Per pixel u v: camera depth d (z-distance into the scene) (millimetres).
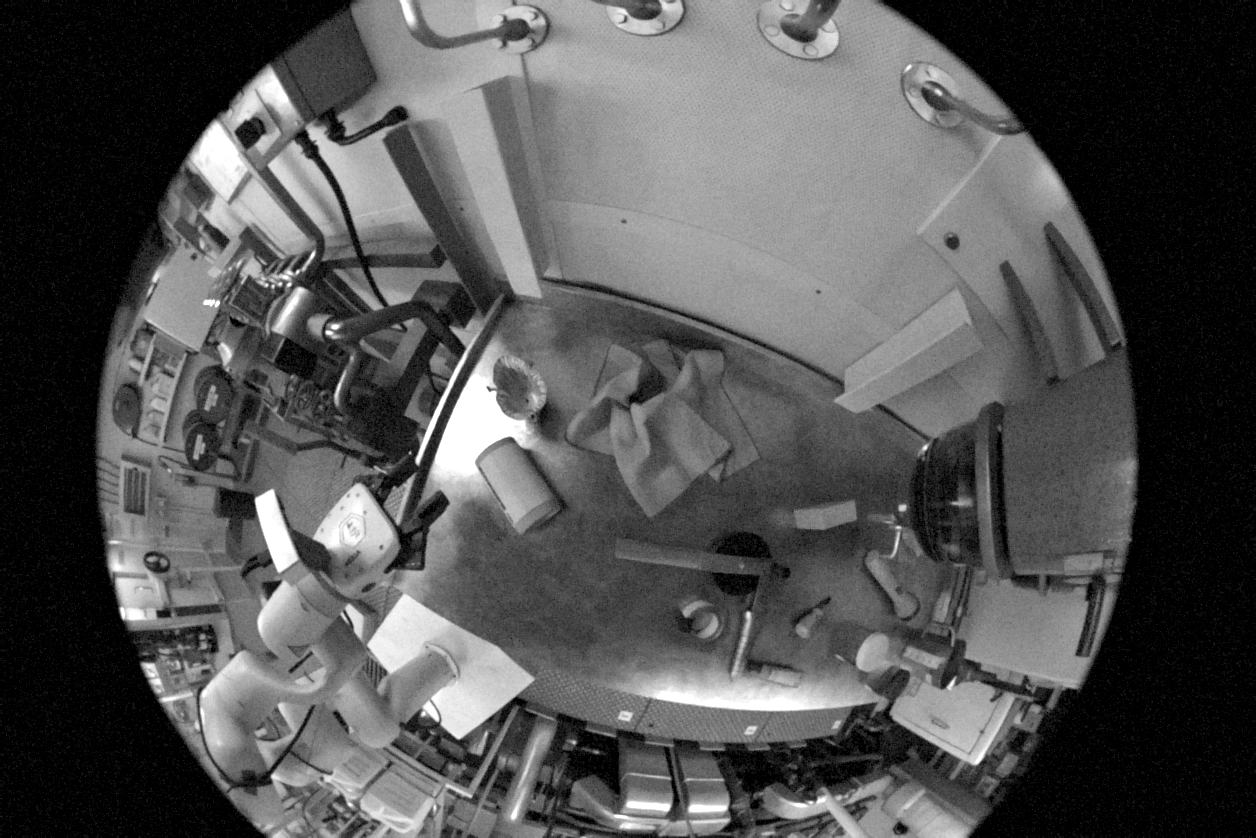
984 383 195
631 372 395
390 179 229
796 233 216
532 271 326
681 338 441
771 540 399
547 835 381
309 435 1303
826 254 220
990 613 215
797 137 118
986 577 203
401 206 290
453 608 372
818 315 308
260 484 1218
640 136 171
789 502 410
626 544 375
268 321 231
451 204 289
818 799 448
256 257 339
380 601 1127
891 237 152
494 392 440
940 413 312
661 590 385
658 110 139
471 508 404
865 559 383
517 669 517
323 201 236
